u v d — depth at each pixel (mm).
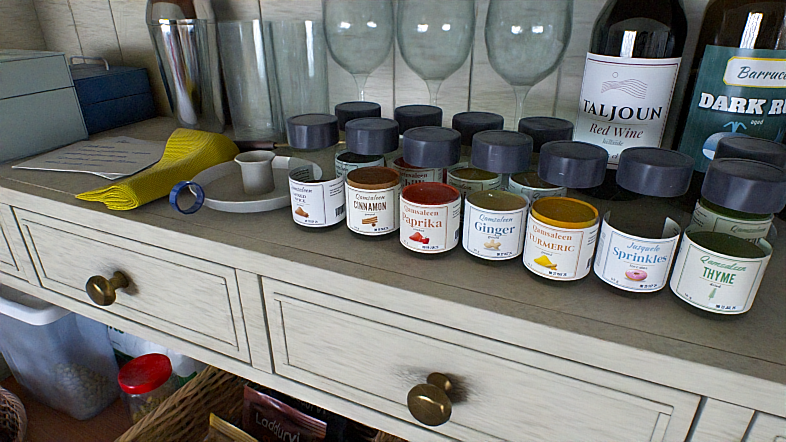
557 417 300
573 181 278
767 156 282
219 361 434
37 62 555
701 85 377
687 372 250
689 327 273
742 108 360
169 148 519
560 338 275
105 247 438
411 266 336
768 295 301
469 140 354
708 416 256
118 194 415
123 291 459
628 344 260
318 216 372
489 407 320
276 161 508
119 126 687
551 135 333
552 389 293
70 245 467
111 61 746
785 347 257
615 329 272
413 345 327
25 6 761
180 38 567
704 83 374
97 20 724
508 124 525
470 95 533
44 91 608
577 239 292
